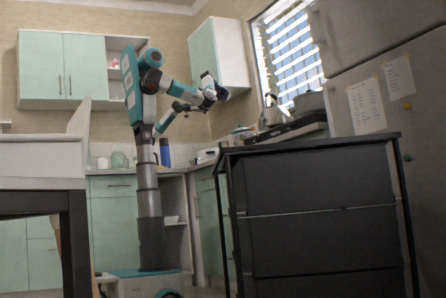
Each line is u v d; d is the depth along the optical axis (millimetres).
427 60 1191
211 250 2648
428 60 1187
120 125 3461
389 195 949
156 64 2349
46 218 2598
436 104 1169
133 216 2750
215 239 2598
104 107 3345
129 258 2688
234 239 1041
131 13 3703
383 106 1366
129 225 2731
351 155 987
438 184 1168
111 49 3541
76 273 481
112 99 3337
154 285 2051
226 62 3022
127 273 2140
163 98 3618
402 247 1293
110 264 2648
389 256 928
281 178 1022
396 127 1317
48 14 3486
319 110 1925
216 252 2586
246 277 1161
